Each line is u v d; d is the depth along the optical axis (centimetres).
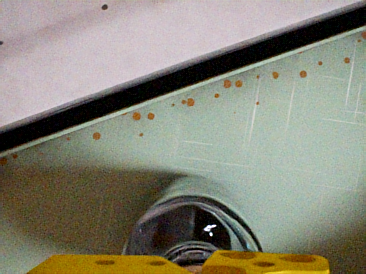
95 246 26.9
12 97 25.4
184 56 25.4
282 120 26.7
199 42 25.3
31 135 42.0
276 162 26.8
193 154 26.8
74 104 26.1
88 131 26.7
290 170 26.8
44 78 25.3
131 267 11.4
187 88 26.7
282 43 36.4
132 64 25.3
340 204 26.8
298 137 26.7
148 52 25.3
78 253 26.9
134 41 25.3
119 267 11.4
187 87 26.7
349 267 27.0
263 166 26.8
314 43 26.6
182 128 26.7
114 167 26.8
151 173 26.8
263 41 28.2
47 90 25.3
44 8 25.8
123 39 25.3
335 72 26.6
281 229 26.9
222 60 32.4
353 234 26.9
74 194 26.8
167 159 26.8
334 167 26.8
